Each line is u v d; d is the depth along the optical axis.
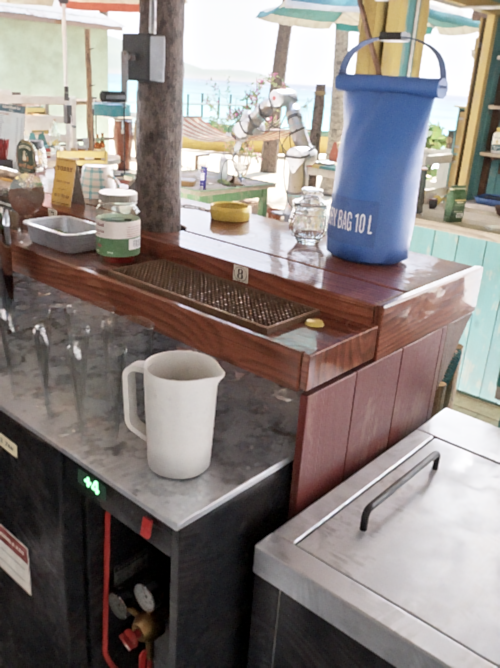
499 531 0.972
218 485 0.915
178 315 1.082
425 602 0.827
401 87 1.185
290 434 1.061
